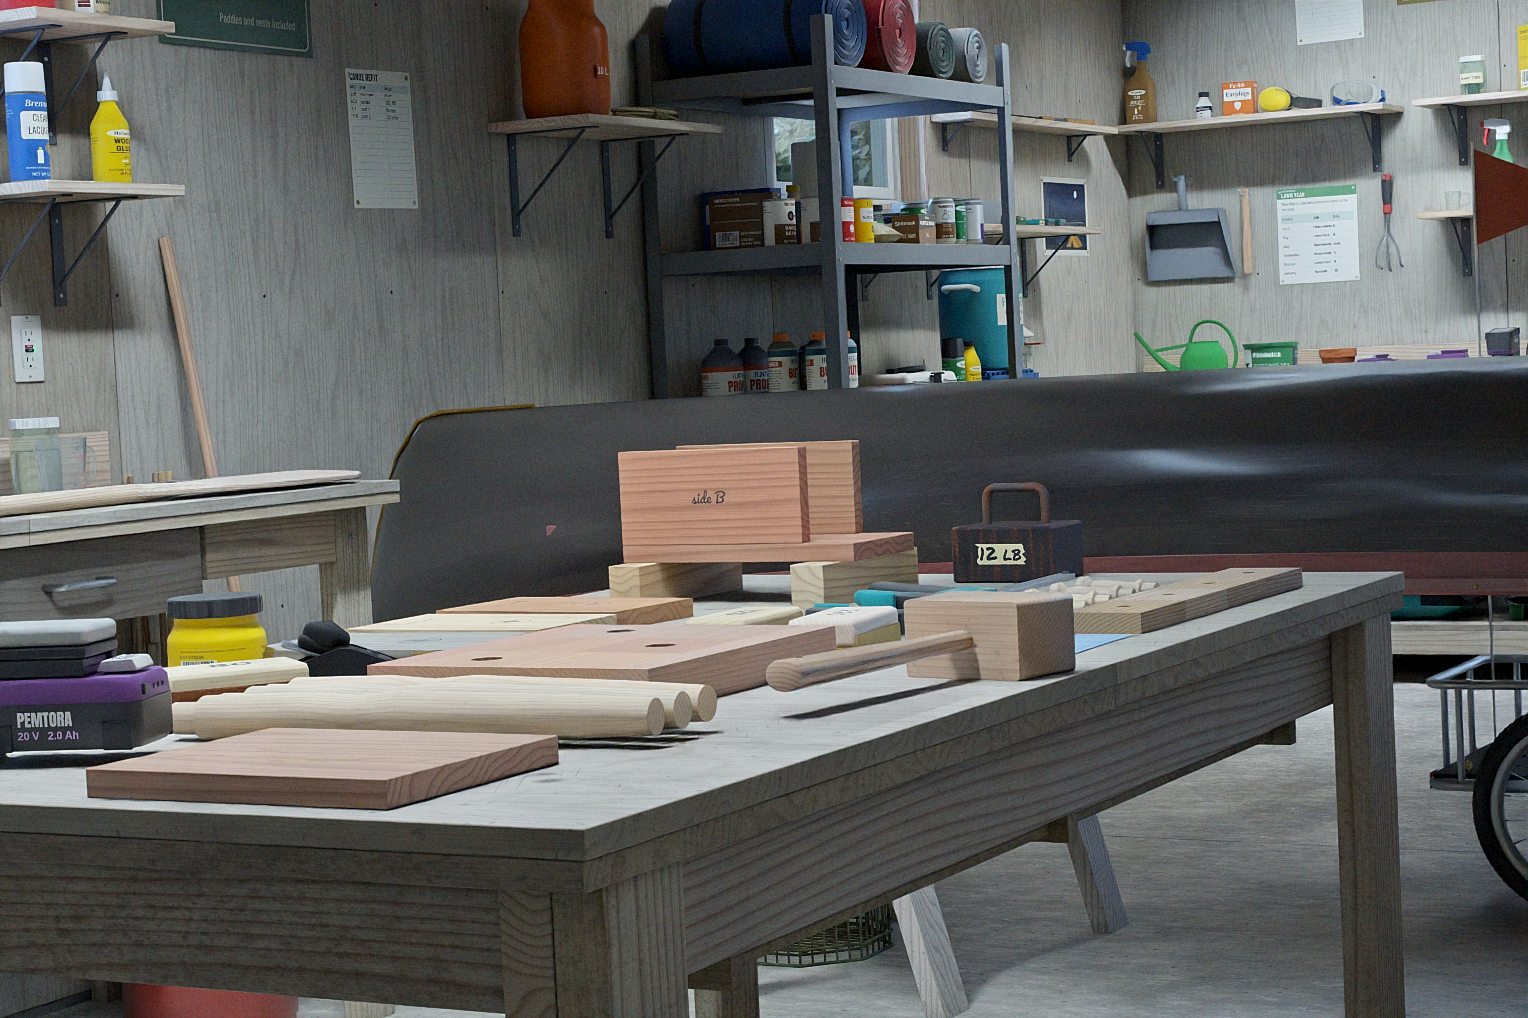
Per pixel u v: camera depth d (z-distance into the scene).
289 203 5.572
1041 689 2.196
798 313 7.375
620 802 1.722
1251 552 4.260
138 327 5.190
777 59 6.596
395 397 5.862
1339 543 4.192
